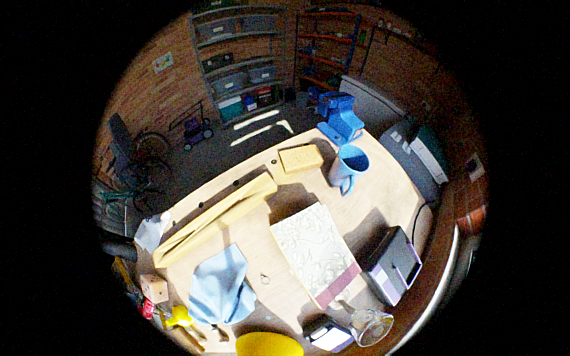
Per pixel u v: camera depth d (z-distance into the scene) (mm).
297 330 136
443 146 377
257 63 1382
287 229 182
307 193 298
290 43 1259
